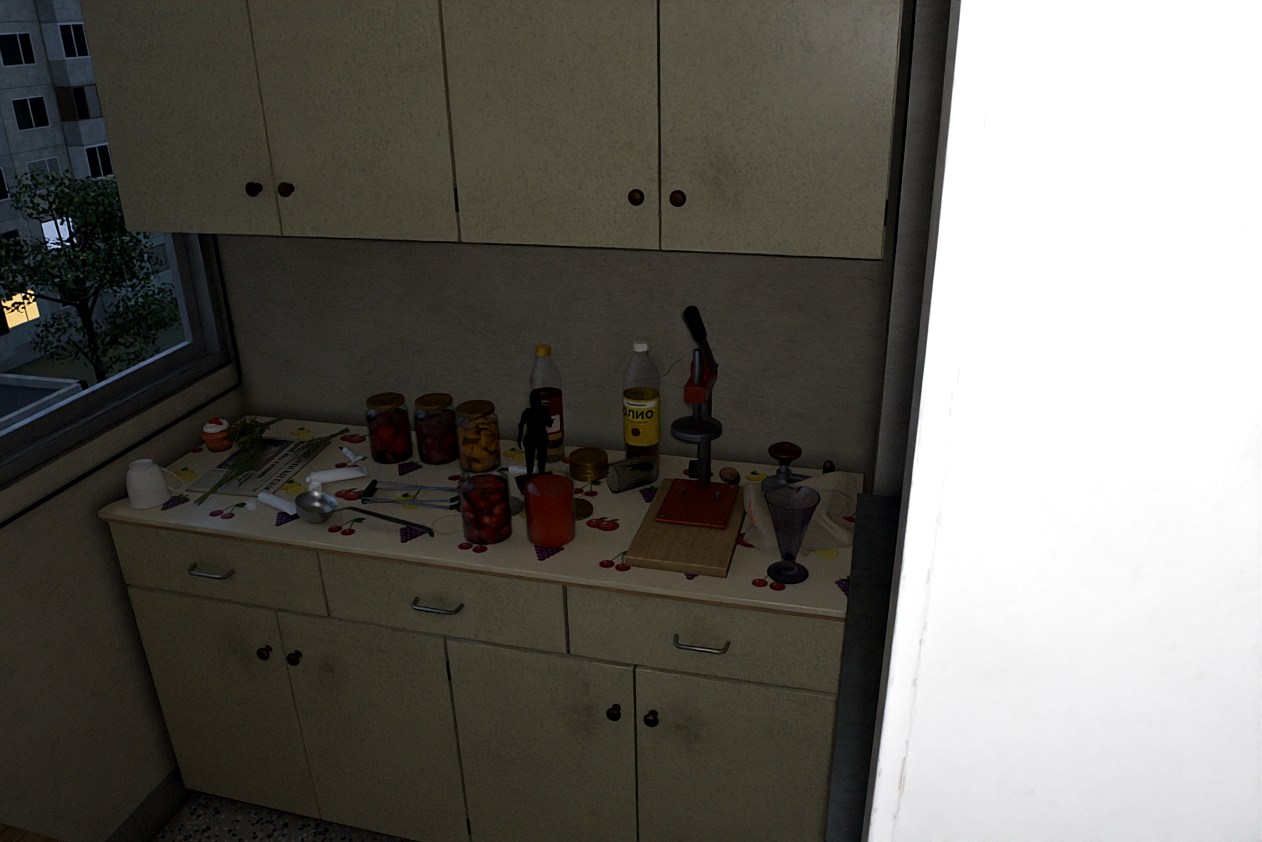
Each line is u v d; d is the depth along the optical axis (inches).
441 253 83.93
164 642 82.30
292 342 91.83
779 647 65.66
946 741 15.35
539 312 83.75
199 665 82.26
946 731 15.27
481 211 68.71
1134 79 10.97
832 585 65.29
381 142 68.57
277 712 81.99
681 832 75.14
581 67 62.80
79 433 76.53
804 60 59.08
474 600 71.04
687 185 64.11
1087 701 14.39
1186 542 13.01
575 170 65.71
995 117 11.54
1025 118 11.45
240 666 80.86
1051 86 11.24
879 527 65.03
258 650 78.04
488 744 76.75
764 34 59.07
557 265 81.55
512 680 73.27
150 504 77.40
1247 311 11.64
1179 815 14.78
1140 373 12.28
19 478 70.68
